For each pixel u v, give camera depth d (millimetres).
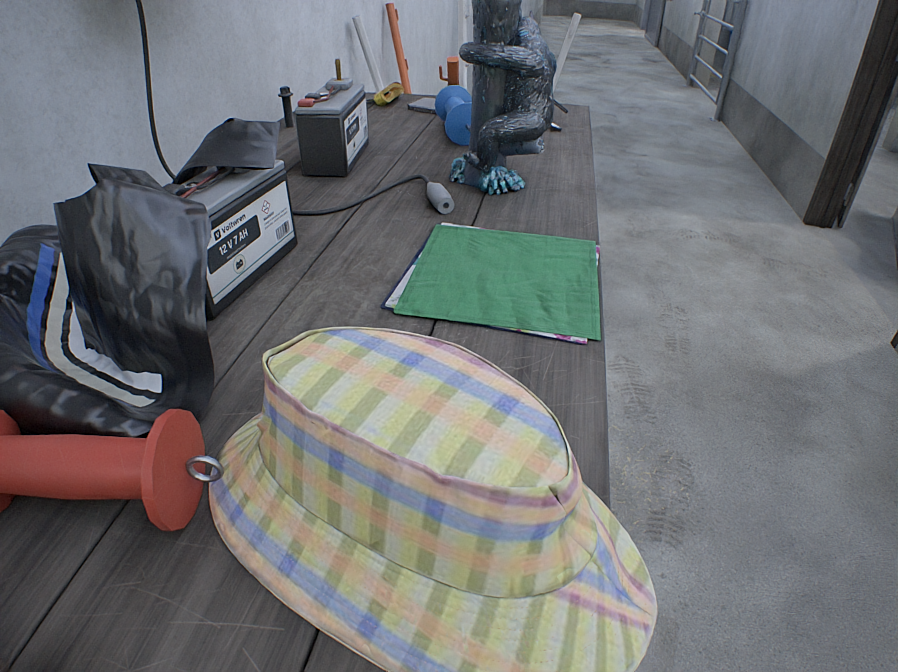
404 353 262
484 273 513
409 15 1663
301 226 604
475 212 634
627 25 9926
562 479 210
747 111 3614
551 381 396
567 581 228
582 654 223
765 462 1392
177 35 668
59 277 455
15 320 388
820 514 1251
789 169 2859
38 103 486
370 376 250
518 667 221
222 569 275
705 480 1351
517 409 234
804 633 1016
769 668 965
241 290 486
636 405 1576
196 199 435
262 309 471
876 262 2318
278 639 246
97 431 304
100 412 308
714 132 3930
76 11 506
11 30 438
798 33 2805
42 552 277
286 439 259
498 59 581
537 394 385
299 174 737
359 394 242
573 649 223
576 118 979
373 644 239
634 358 1752
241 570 275
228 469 313
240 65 824
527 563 220
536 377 400
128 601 258
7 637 236
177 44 672
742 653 994
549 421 230
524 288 492
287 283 506
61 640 238
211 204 427
